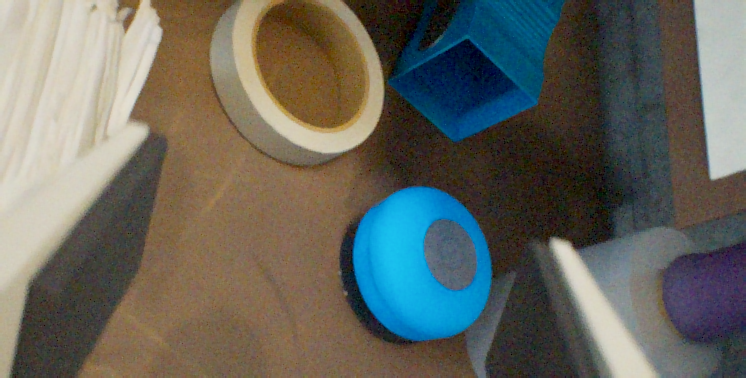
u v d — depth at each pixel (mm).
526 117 729
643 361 73
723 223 696
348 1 646
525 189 707
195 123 547
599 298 83
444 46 610
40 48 425
